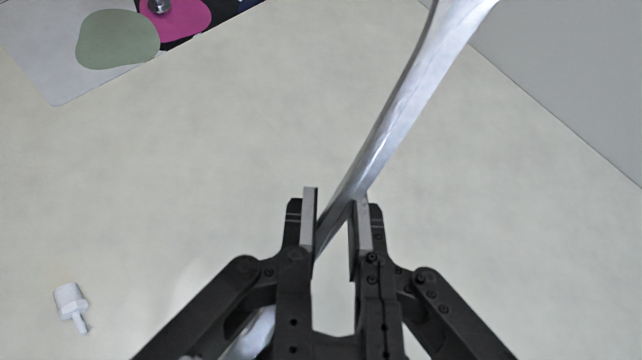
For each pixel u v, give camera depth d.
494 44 0.616
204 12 0.598
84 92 0.519
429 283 0.157
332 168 0.526
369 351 0.131
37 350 0.401
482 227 0.520
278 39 0.600
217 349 0.151
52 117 0.502
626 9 0.472
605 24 0.496
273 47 0.593
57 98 0.510
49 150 0.484
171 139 0.511
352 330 0.448
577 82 0.559
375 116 0.568
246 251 0.467
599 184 0.572
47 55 0.533
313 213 0.182
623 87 0.521
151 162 0.496
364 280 0.157
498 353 0.139
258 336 0.209
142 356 0.130
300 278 0.155
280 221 0.487
